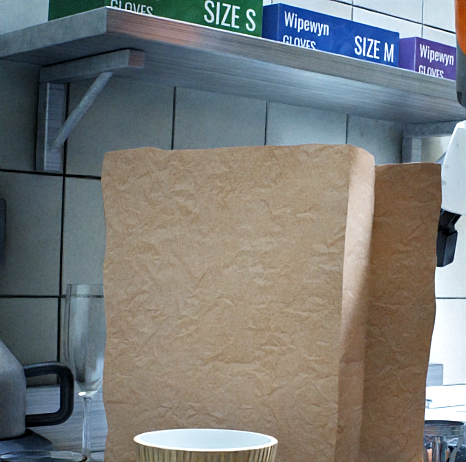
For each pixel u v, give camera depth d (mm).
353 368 924
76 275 1332
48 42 1145
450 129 1660
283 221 914
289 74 1298
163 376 982
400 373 998
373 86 1368
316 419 911
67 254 1320
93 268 1348
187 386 966
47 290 1304
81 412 1322
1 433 1057
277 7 1306
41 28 1154
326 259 895
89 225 1340
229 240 942
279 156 911
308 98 1485
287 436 925
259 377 932
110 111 1348
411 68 1482
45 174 1294
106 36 1093
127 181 994
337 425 903
